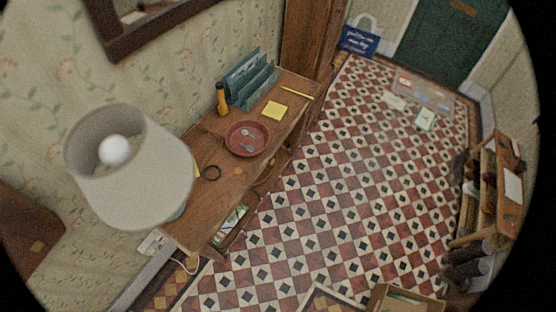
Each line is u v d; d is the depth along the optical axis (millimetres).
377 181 1531
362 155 1661
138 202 366
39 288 450
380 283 1067
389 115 1912
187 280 1141
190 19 600
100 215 386
